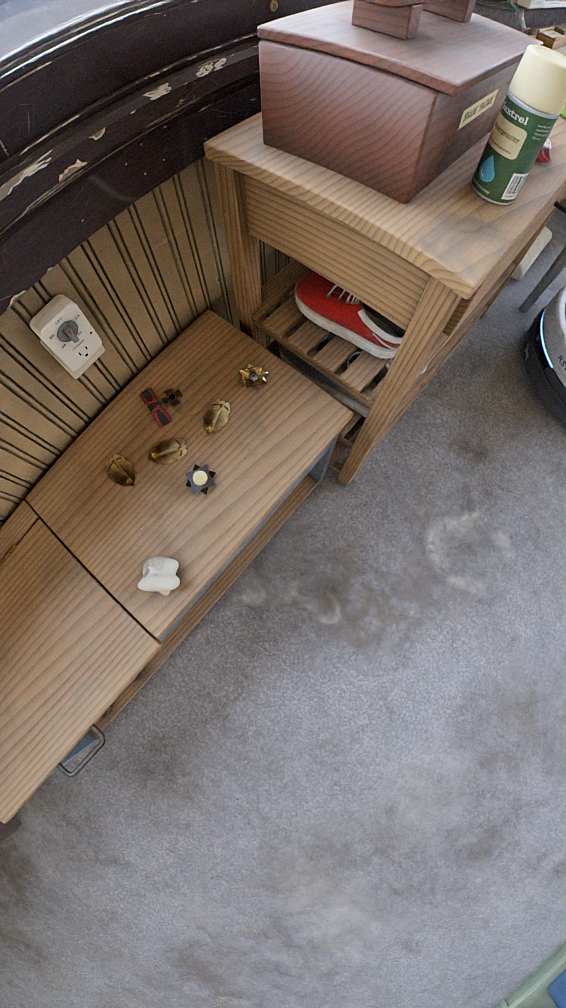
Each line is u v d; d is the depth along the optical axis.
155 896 0.865
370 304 0.489
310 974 0.791
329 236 0.432
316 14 0.246
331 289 0.642
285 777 0.965
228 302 0.810
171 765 0.970
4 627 0.607
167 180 0.459
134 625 0.611
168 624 0.613
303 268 0.730
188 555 0.637
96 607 0.617
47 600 0.619
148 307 0.627
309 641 1.051
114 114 0.288
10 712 0.573
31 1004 0.691
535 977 0.721
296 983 0.781
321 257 0.474
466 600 1.071
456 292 0.346
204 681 1.026
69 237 0.395
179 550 0.639
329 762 0.974
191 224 0.561
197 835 0.920
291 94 0.294
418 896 0.862
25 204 0.291
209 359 0.716
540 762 0.953
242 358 0.716
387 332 0.665
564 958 0.708
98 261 0.479
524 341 1.265
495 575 1.085
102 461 0.673
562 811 0.909
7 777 0.544
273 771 0.969
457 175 0.363
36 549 0.638
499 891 0.851
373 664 1.035
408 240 0.335
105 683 0.589
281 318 0.702
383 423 0.693
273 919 0.851
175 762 0.972
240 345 0.723
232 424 0.687
